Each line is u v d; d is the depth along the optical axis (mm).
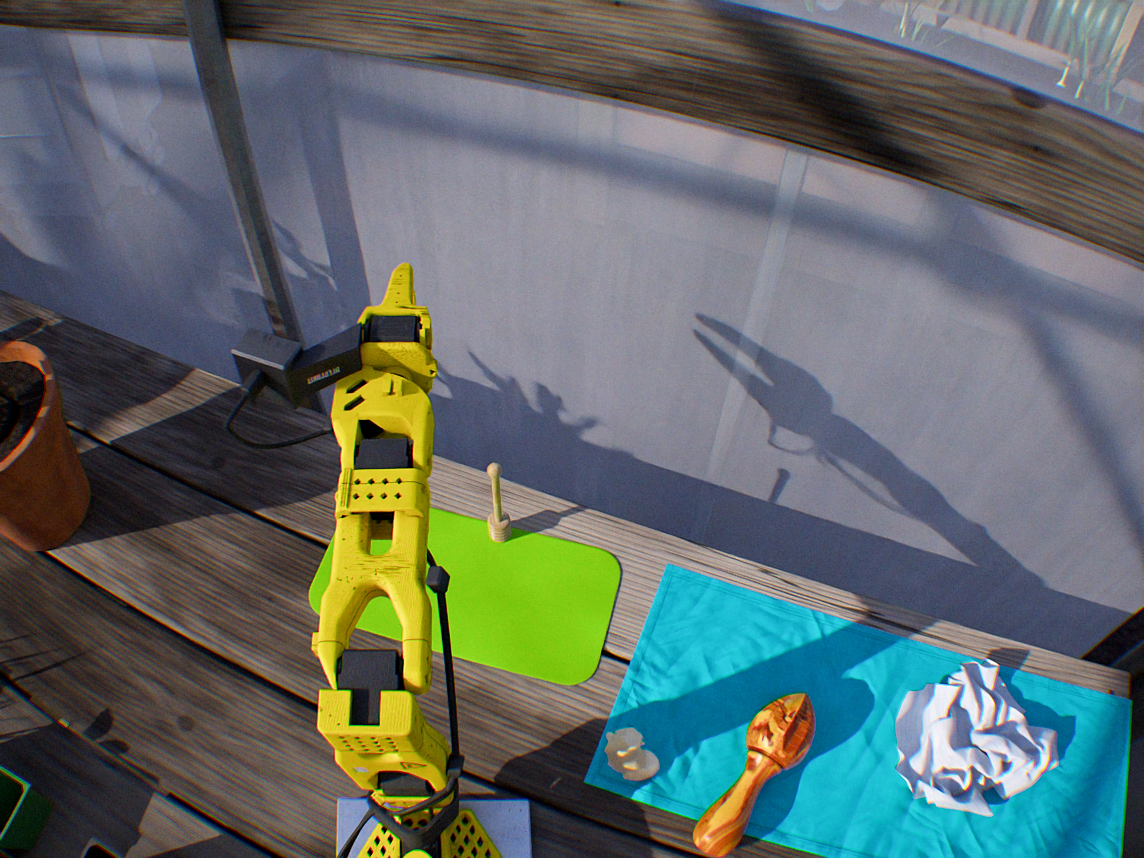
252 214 779
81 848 540
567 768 628
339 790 604
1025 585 1627
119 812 565
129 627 674
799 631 708
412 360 527
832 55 497
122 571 708
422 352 522
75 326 905
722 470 1034
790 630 709
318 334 1992
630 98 579
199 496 767
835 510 1737
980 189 526
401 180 2388
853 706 664
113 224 2236
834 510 1737
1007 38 2236
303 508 766
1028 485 1792
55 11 684
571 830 596
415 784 479
